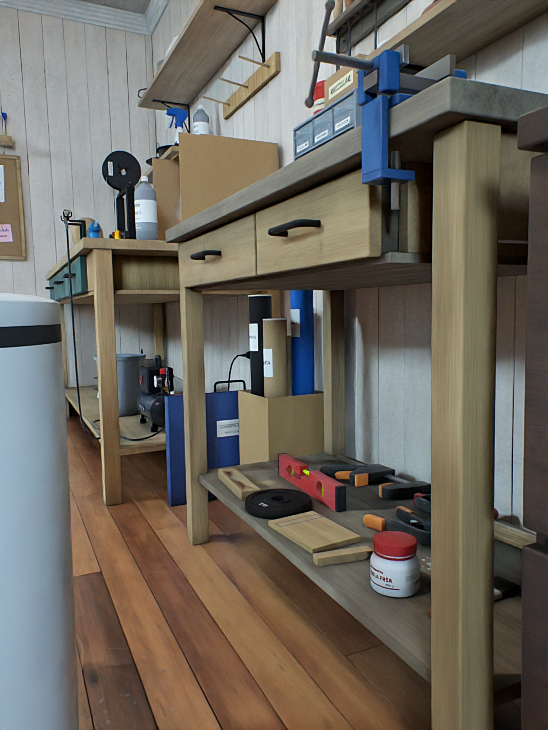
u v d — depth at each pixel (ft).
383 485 4.022
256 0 6.184
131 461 7.442
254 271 3.224
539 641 1.496
